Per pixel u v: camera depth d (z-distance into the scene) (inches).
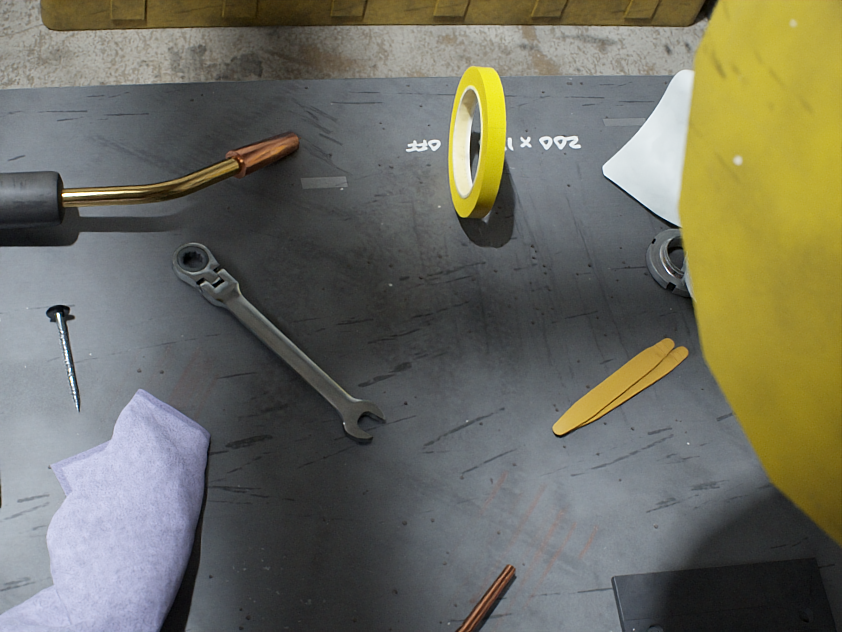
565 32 90.87
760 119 12.98
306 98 36.55
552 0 88.11
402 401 31.59
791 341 13.04
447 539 29.75
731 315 13.83
